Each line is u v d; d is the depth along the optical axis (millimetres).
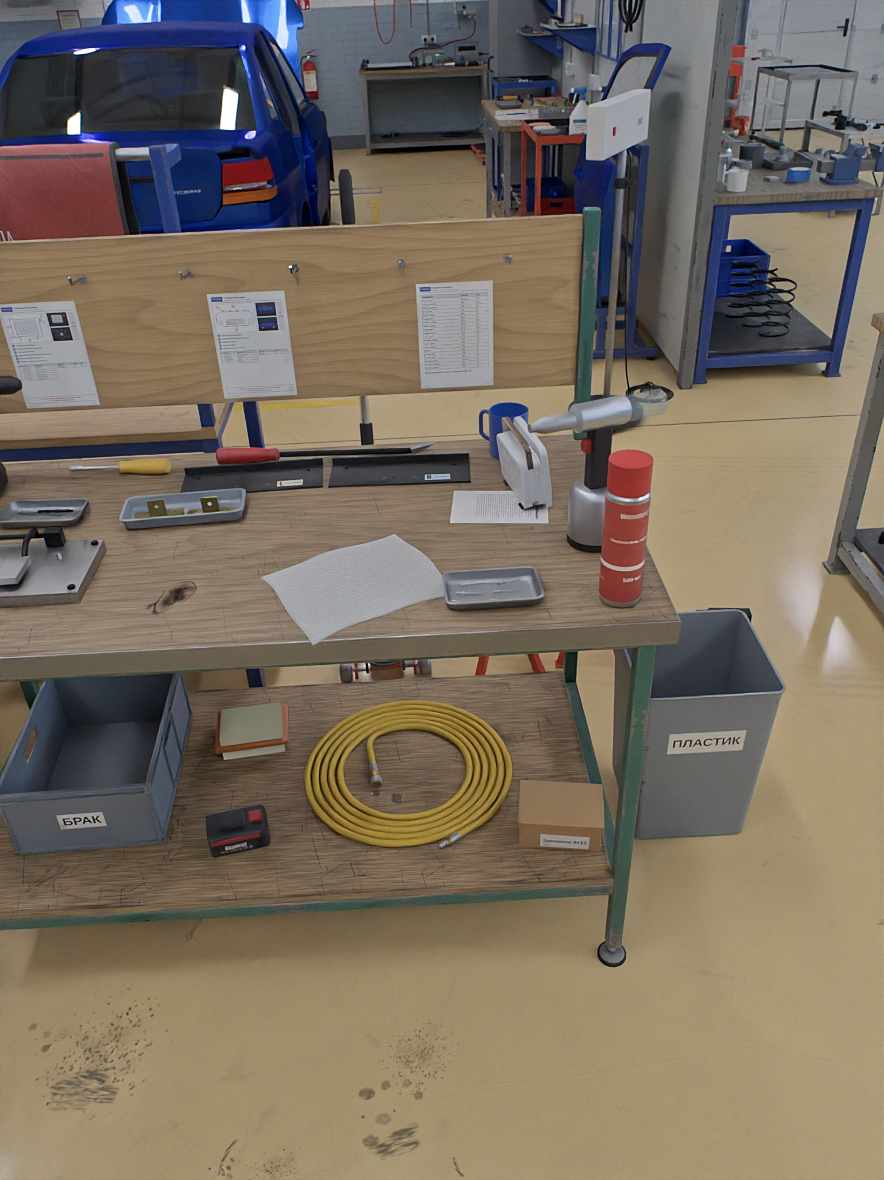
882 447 3893
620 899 1820
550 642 1430
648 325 5037
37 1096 1736
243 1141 1655
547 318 1832
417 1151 1630
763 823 2221
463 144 11196
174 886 1812
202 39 4927
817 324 5229
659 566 3186
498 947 1965
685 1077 1721
